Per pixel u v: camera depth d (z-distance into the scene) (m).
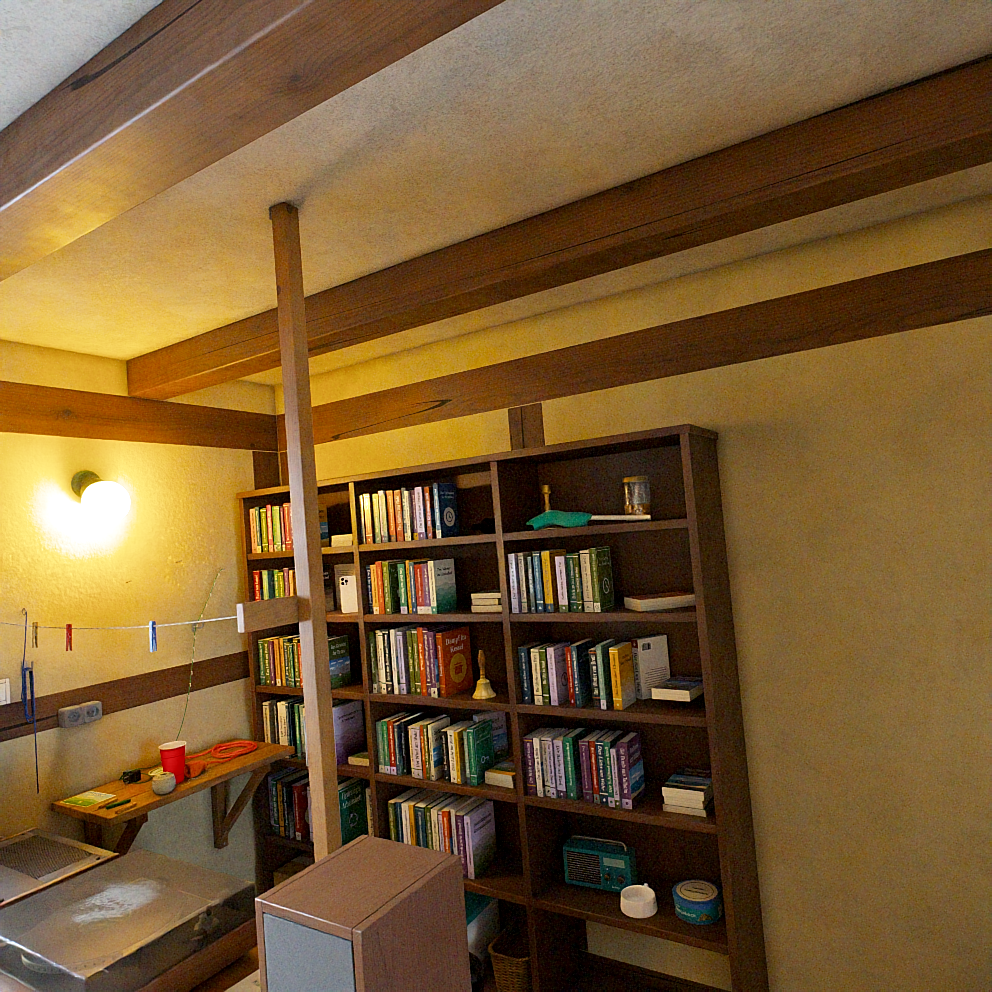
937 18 1.149
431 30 0.890
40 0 0.965
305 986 0.960
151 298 2.094
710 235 1.614
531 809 2.293
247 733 3.019
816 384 2.065
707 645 1.940
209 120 1.037
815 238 2.047
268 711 2.956
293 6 0.839
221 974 1.422
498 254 1.802
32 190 1.189
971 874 1.866
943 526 1.898
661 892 2.222
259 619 1.465
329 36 0.886
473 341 2.717
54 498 2.445
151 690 2.674
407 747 2.574
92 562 2.534
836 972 2.041
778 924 2.125
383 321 2.048
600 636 2.422
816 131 1.401
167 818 2.681
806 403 2.080
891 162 1.336
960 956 1.879
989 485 1.843
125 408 2.692
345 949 0.919
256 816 3.018
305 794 2.882
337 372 3.105
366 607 2.650
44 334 2.336
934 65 1.273
